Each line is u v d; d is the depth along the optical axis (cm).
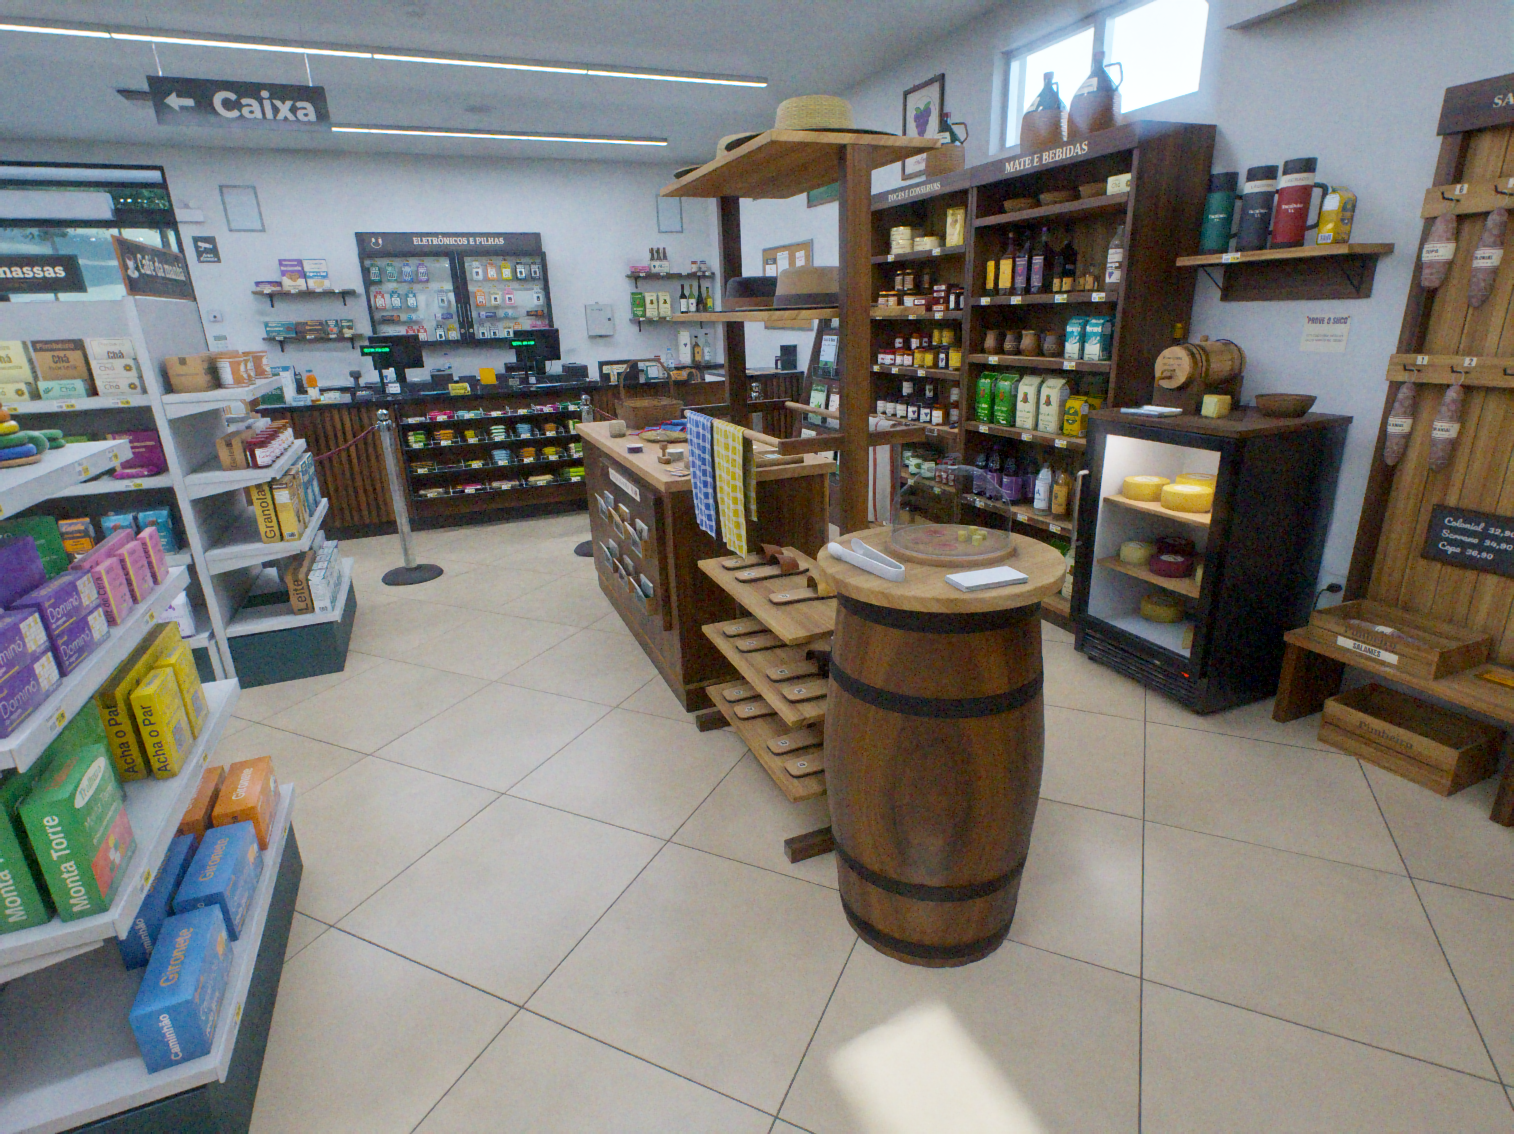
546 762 261.2
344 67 433.4
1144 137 275.3
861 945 181.9
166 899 149.9
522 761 262.3
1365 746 244.5
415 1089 152.0
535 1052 158.6
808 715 204.0
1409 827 215.0
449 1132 143.7
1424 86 229.4
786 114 171.8
